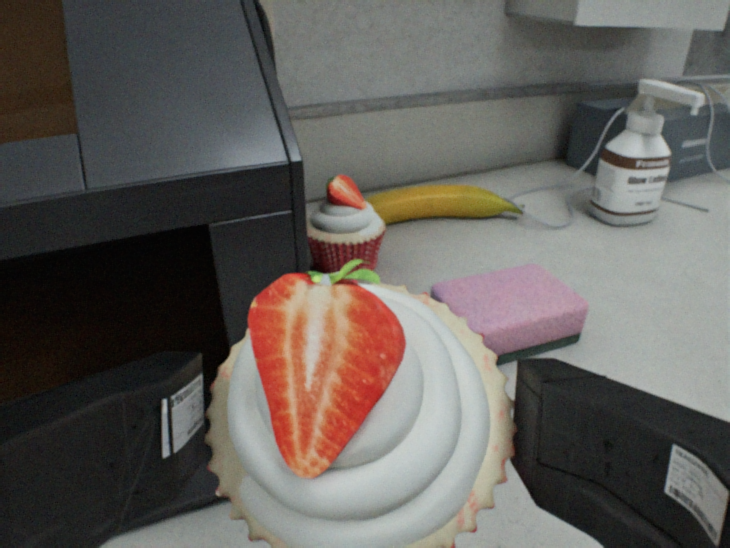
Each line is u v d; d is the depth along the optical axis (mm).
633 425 80
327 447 85
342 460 88
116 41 172
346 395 83
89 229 157
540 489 99
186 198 166
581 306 342
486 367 116
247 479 103
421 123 590
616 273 444
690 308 398
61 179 150
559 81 681
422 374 95
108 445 85
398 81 572
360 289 82
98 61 168
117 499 87
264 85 183
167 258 433
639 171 495
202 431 114
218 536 230
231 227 178
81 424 79
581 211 561
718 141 668
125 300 377
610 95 713
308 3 487
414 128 589
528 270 382
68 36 168
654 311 394
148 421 91
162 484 95
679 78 774
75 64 165
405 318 104
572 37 656
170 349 330
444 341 111
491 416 109
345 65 535
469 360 112
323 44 514
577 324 347
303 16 491
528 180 641
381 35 537
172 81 173
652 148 492
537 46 637
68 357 320
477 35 590
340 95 548
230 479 105
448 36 574
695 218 553
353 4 508
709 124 638
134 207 160
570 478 93
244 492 102
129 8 179
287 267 195
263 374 89
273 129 178
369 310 81
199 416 111
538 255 471
